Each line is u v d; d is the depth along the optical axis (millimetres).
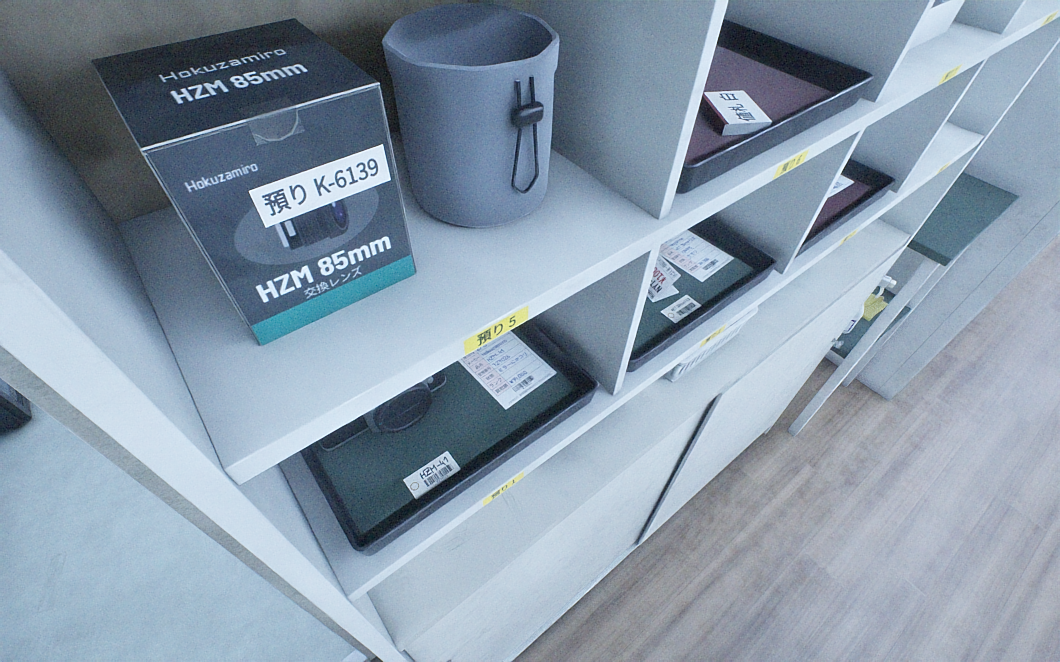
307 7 360
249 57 261
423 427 530
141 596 1448
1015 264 1441
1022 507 1686
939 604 1487
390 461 505
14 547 1524
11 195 173
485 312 320
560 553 932
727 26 585
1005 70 914
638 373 590
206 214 234
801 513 1653
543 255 356
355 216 284
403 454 510
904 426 1876
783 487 1710
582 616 1443
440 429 529
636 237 372
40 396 408
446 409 545
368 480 491
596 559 1247
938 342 1703
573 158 432
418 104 308
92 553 1519
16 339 154
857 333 1578
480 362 586
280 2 348
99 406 183
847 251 1117
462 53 371
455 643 843
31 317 153
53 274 169
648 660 1378
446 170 334
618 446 794
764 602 1479
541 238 368
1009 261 1449
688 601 1475
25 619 1403
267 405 272
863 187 842
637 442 800
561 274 344
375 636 523
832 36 526
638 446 795
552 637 1408
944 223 1259
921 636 1432
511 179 337
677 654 1389
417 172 352
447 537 698
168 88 237
